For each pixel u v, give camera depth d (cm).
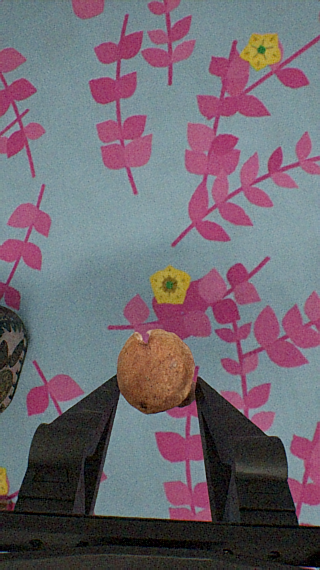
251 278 32.8
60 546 14.0
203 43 34.4
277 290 32.3
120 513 34.9
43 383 37.0
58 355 36.7
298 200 32.1
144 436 34.6
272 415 32.1
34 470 15.7
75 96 37.1
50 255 37.2
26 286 37.7
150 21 35.6
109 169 36.1
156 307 34.7
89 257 36.3
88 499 18.5
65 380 36.5
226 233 33.4
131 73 35.9
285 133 32.5
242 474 15.9
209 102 34.1
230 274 33.2
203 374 33.5
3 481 37.7
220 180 33.7
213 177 33.8
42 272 37.4
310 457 31.3
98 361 35.8
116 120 36.1
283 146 32.5
